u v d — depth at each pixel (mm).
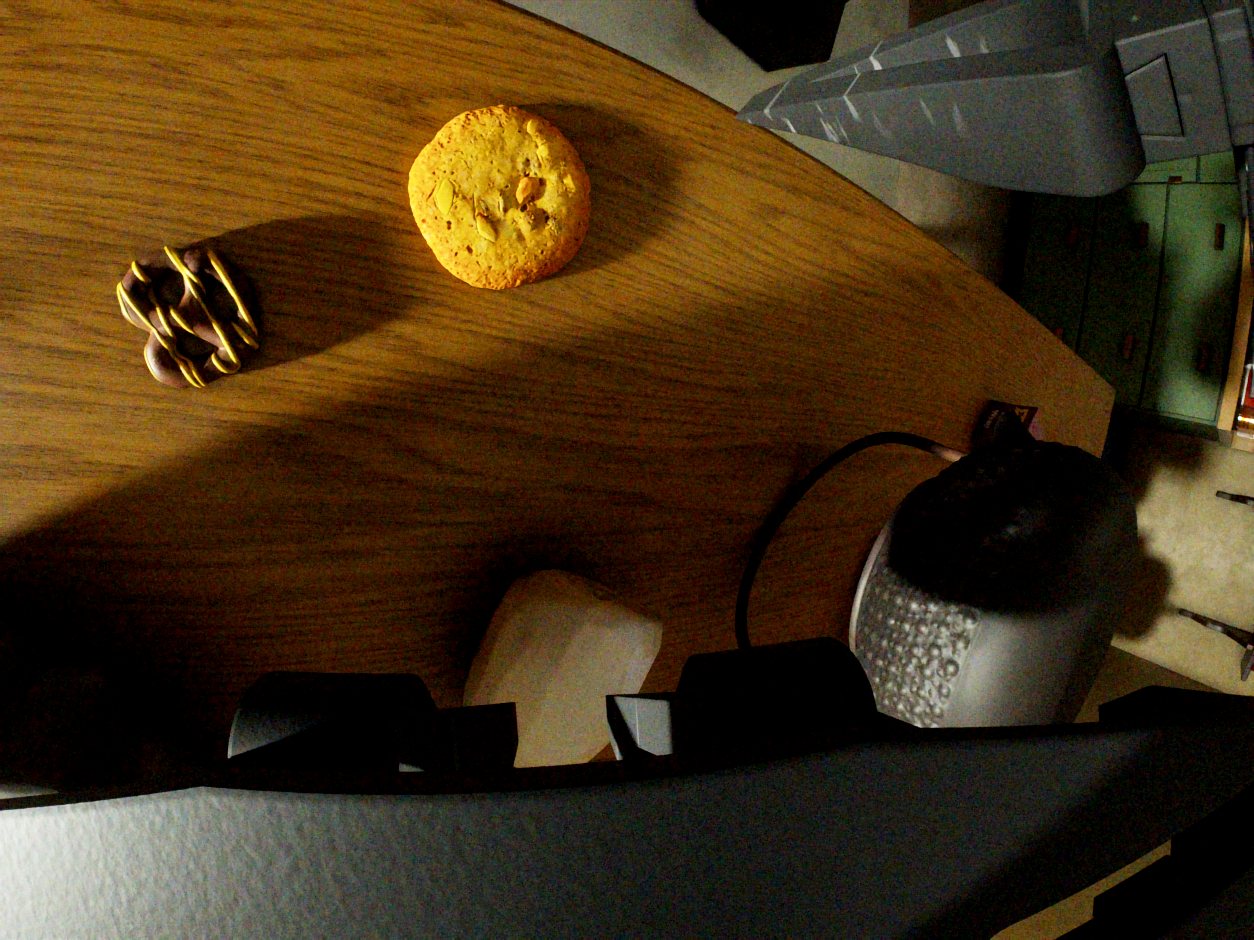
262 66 136
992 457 175
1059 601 134
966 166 74
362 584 197
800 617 349
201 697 171
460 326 194
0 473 121
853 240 293
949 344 374
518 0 311
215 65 128
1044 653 134
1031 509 148
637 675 198
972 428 425
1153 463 1766
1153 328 1395
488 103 177
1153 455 1767
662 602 280
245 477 166
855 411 328
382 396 186
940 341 366
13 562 127
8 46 91
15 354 118
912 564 170
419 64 161
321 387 174
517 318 205
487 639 199
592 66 192
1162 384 1364
